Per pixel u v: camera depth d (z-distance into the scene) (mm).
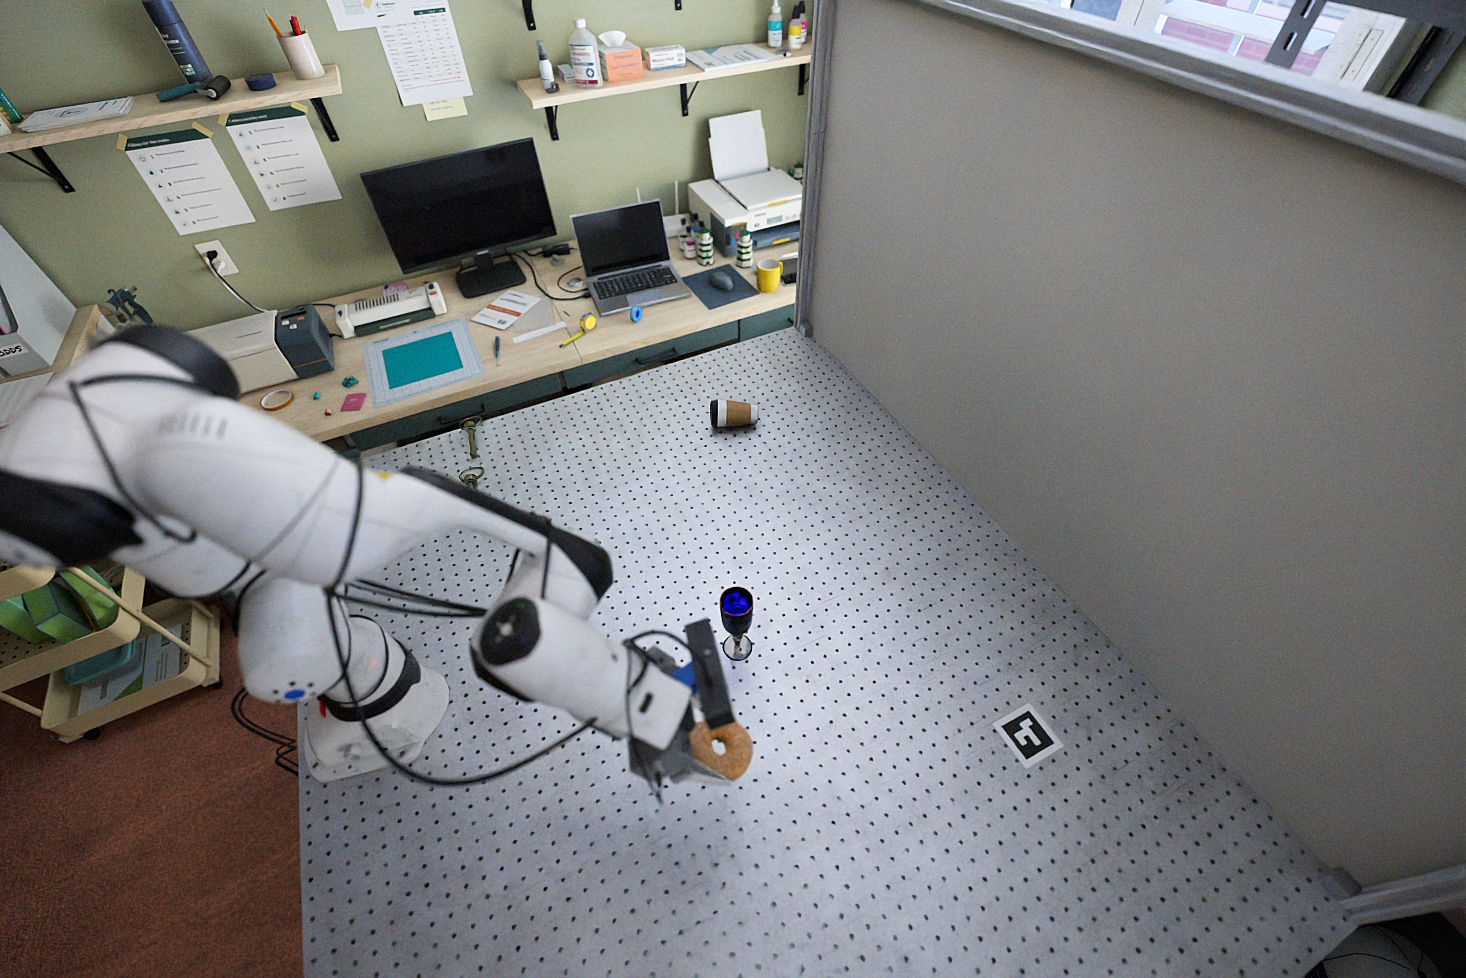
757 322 2149
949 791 914
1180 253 747
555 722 994
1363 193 574
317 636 700
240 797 1775
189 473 442
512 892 839
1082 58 772
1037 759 941
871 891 832
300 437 507
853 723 984
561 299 2132
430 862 865
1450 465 582
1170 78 664
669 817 899
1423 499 610
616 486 1329
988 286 1049
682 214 2555
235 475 456
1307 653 767
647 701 615
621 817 900
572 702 584
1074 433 989
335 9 1699
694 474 1347
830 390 1524
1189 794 902
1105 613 1057
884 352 1400
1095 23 721
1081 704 995
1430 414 584
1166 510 884
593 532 1248
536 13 1905
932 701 1005
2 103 1488
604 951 804
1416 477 610
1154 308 800
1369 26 1015
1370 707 719
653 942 800
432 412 1838
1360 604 694
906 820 889
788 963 782
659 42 2107
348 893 840
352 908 829
